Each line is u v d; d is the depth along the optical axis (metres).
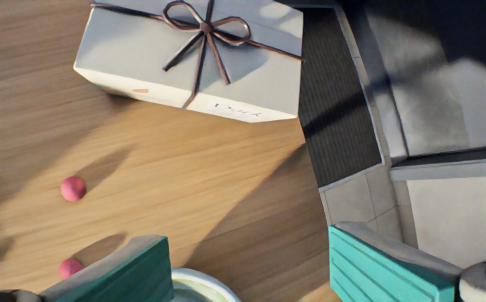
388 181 1.411
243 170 0.174
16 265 0.124
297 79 0.136
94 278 0.051
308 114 1.266
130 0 0.111
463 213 1.039
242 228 0.170
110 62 0.106
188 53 0.118
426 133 1.340
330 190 1.269
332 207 1.263
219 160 0.169
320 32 1.354
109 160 0.148
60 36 0.144
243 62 0.126
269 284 0.172
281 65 0.133
